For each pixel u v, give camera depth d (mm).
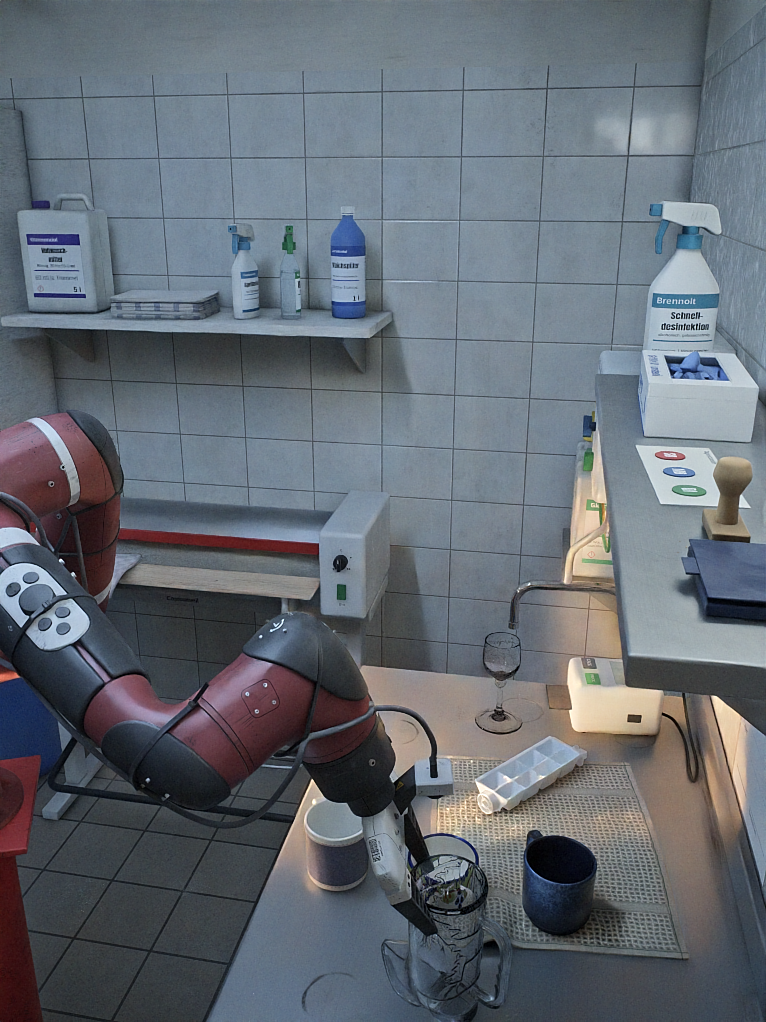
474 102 2199
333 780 828
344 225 2207
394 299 2397
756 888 1070
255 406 2575
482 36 2148
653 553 735
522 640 2656
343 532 2156
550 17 2107
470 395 2443
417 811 1293
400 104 2234
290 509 2339
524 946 1060
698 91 2098
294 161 2329
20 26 2351
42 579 832
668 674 577
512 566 2584
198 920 2279
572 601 2584
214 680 784
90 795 2510
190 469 2682
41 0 2319
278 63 2257
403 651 2747
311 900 1133
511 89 2174
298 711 779
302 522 2268
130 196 2443
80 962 2157
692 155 2145
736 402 1032
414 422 2499
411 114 2236
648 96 2122
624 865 1186
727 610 623
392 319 2408
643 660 577
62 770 2860
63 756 2620
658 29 2073
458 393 2447
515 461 2479
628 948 1058
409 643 2733
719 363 1160
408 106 2232
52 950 2190
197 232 2440
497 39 2144
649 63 2099
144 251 2487
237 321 2229
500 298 2342
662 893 1140
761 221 1331
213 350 2544
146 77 2331
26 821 1394
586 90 2143
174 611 2861
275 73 2267
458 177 2264
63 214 2275
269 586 2202
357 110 2258
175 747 734
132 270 2512
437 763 883
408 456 2535
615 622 2580
